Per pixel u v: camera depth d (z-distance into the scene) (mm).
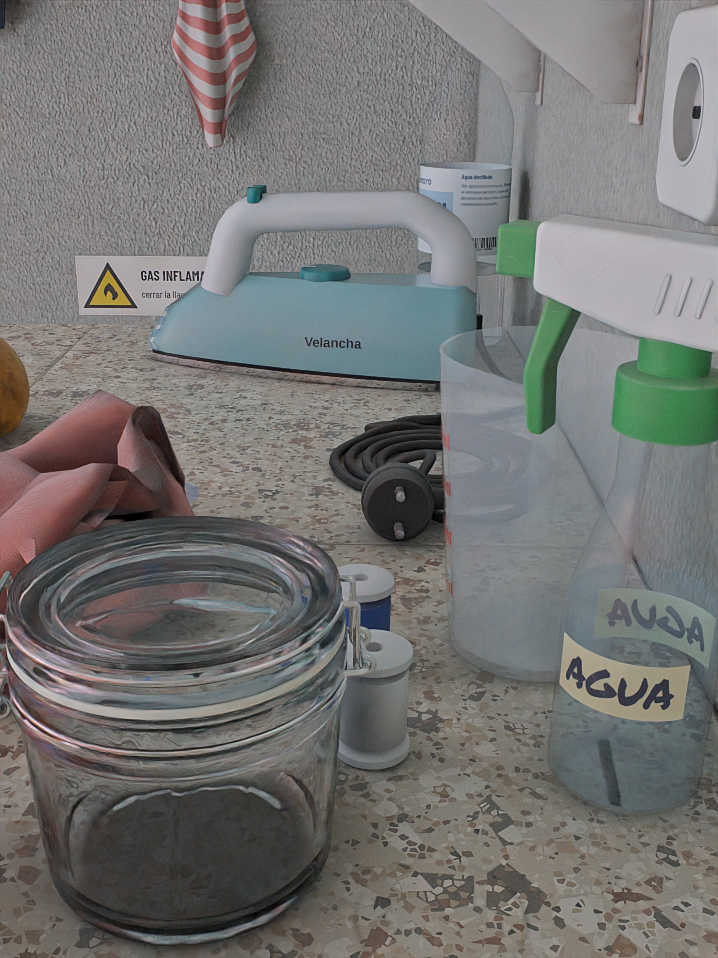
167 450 526
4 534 416
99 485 447
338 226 834
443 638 467
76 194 1372
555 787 370
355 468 647
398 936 305
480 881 326
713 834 347
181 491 502
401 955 298
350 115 1337
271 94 1328
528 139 925
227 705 265
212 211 1380
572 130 731
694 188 428
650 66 532
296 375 844
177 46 1271
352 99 1330
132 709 262
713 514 432
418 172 1362
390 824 351
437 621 481
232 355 862
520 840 344
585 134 688
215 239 849
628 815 356
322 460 677
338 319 827
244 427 737
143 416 526
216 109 1285
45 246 1396
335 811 357
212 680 262
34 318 1431
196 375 859
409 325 814
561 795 366
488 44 847
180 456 680
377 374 829
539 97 854
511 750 390
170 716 262
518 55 850
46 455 547
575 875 329
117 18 1295
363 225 831
